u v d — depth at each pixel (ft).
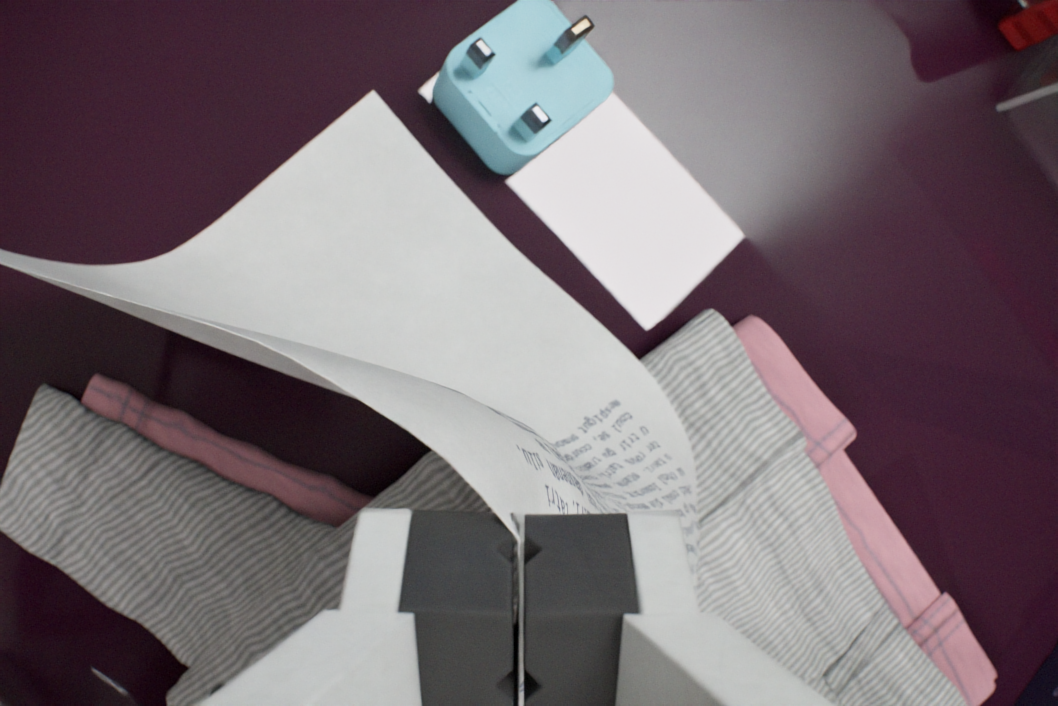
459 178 1.020
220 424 0.963
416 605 0.285
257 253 0.959
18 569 0.911
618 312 1.051
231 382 0.967
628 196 1.057
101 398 0.926
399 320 0.952
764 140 1.092
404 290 0.974
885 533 1.096
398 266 0.985
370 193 0.998
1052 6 1.062
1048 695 1.107
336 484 0.978
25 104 0.926
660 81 1.069
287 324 0.906
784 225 1.094
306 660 0.260
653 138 1.065
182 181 0.961
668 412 0.973
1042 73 1.186
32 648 0.910
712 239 1.075
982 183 1.155
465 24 1.026
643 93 1.064
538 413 0.916
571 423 0.917
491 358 0.946
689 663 0.263
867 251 1.115
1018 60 1.177
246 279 0.937
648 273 1.059
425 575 0.297
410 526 0.318
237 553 0.937
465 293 0.985
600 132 1.053
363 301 0.955
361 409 0.993
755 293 1.084
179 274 0.913
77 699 0.918
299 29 0.989
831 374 1.101
